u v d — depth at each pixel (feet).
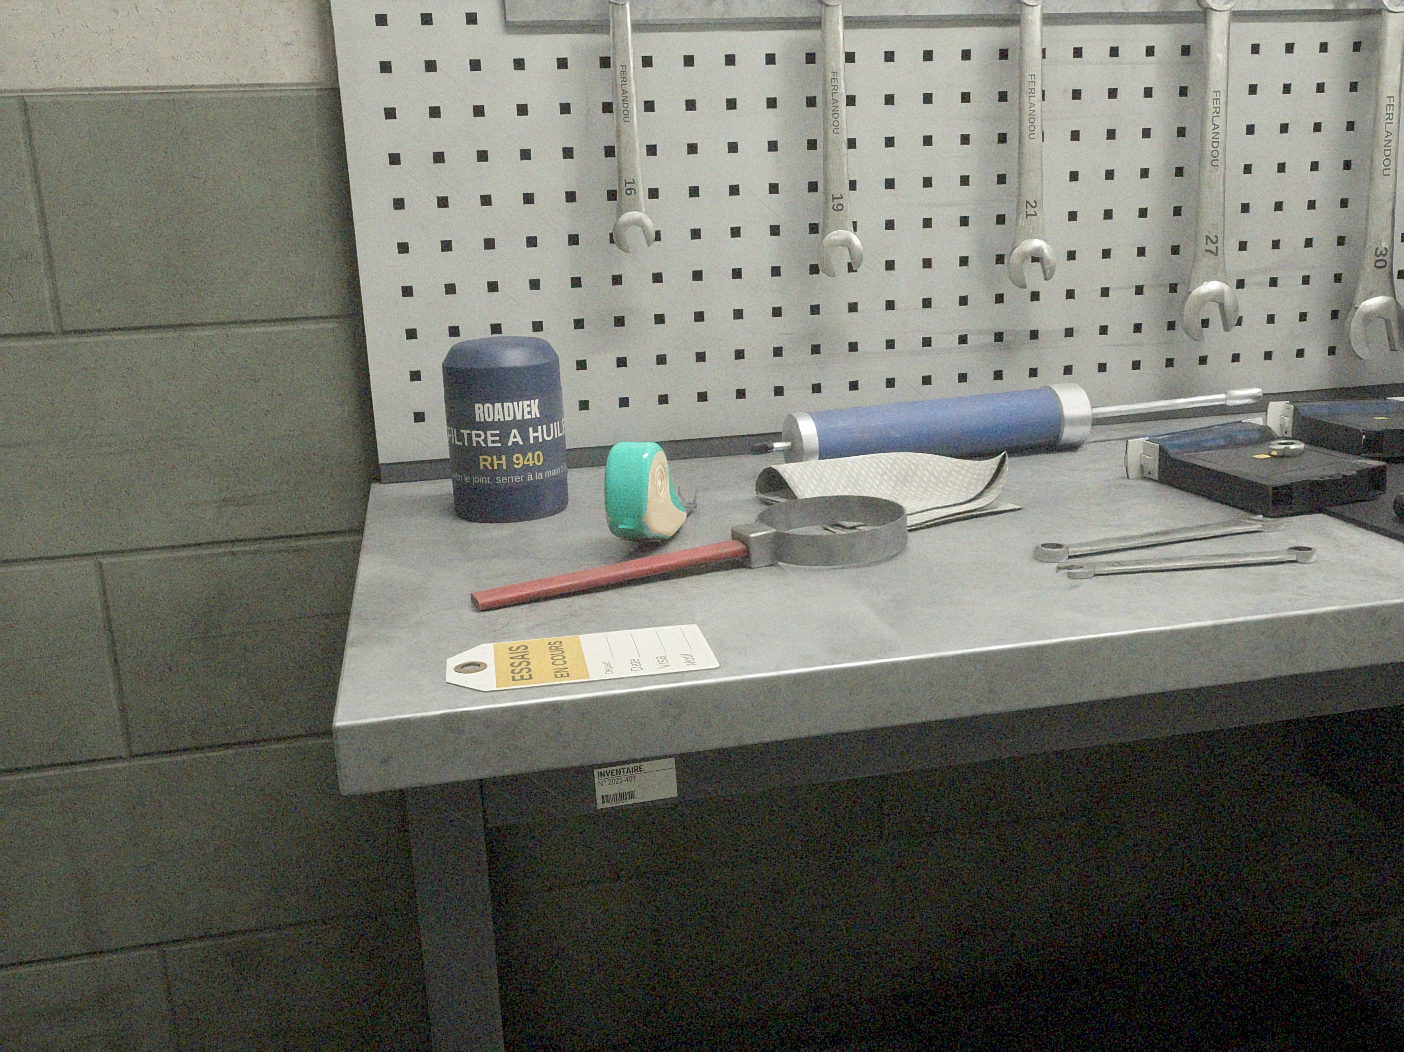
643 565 2.753
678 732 2.204
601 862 4.411
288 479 3.889
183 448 3.804
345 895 4.244
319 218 3.733
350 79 3.596
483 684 2.211
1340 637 2.446
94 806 4.000
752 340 4.014
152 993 4.184
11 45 3.466
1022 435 3.849
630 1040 4.602
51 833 3.992
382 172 3.671
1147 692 2.386
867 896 4.667
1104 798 4.783
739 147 3.865
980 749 2.509
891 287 4.068
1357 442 3.532
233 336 3.760
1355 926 5.183
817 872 4.600
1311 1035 4.608
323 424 3.872
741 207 3.909
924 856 4.678
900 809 4.610
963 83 3.962
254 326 3.765
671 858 4.464
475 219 3.755
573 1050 4.563
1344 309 4.427
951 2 3.876
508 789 2.322
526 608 2.628
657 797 2.387
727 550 2.820
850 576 2.754
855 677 2.251
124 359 3.712
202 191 3.650
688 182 3.858
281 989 4.275
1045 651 2.318
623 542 3.106
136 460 3.784
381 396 3.818
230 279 3.721
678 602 2.625
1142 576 2.668
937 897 4.732
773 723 2.238
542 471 3.343
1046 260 3.992
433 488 3.797
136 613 3.888
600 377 3.942
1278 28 4.135
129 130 3.575
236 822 4.107
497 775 2.155
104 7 3.491
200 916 4.156
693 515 3.342
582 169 3.785
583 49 3.706
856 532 2.785
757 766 2.416
